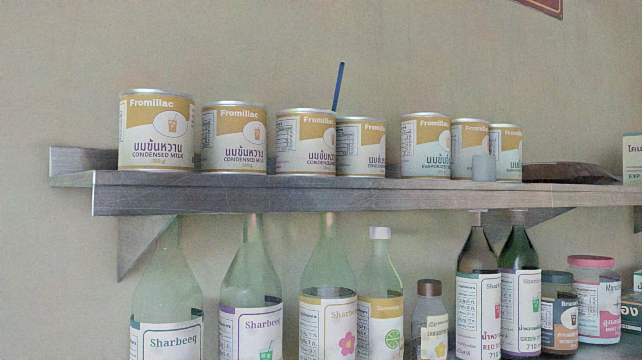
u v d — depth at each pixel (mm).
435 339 733
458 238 996
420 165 711
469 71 1025
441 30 978
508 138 813
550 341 934
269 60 755
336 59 828
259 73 745
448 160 722
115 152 618
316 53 805
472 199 628
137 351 497
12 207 560
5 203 556
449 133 725
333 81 824
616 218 1384
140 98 471
